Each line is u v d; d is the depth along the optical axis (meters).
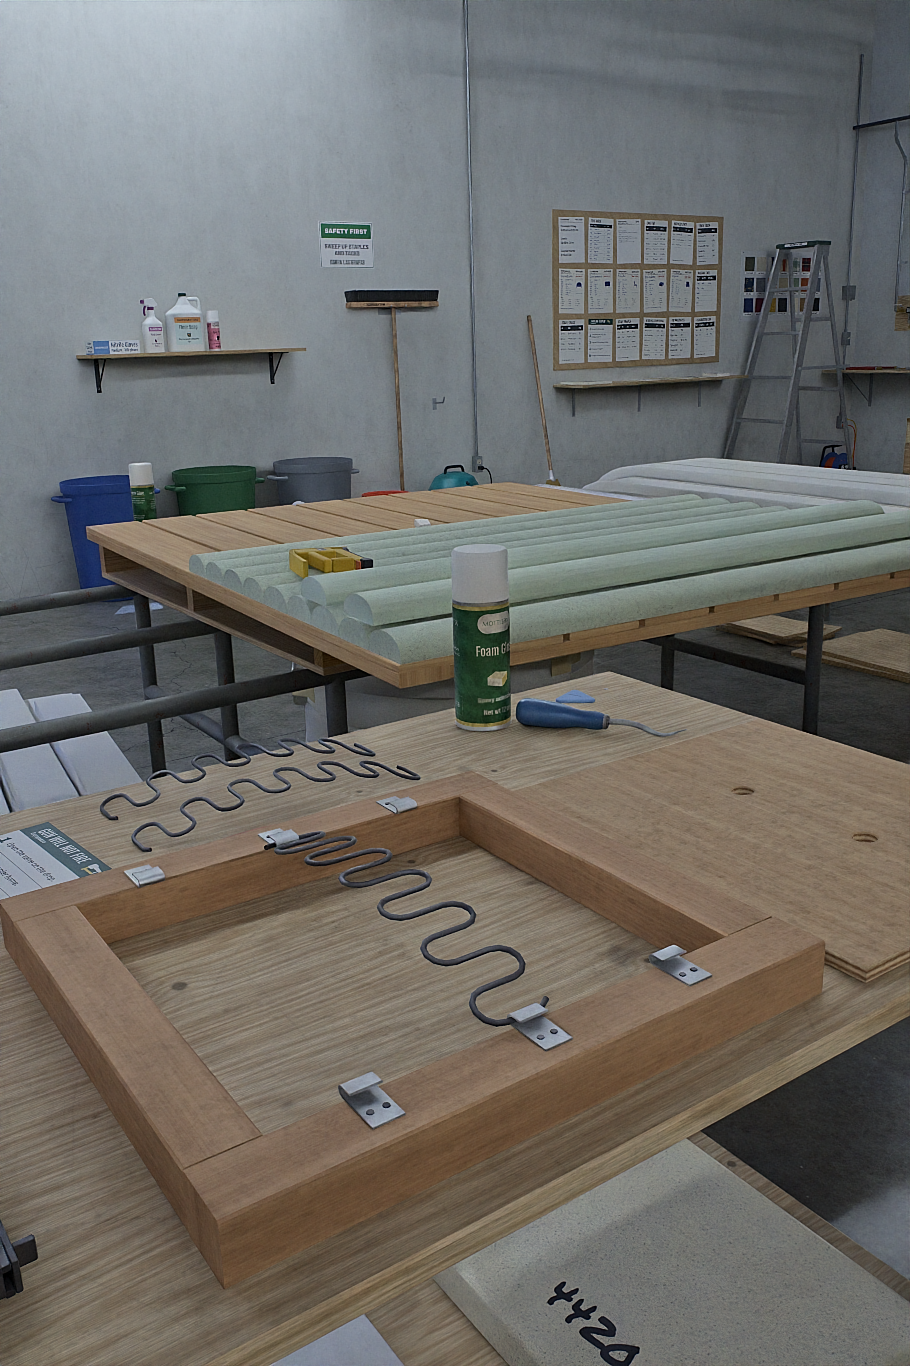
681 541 2.198
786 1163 1.779
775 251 8.600
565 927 0.881
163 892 0.894
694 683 4.234
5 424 5.837
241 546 2.657
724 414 8.670
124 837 1.070
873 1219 1.661
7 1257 0.539
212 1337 0.525
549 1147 0.642
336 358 6.787
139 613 3.310
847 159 8.831
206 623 2.810
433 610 1.753
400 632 1.663
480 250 7.180
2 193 5.605
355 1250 0.573
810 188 8.674
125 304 6.043
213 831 1.077
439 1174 0.615
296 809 1.122
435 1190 0.612
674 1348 1.119
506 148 7.129
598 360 7.870
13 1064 0.733
